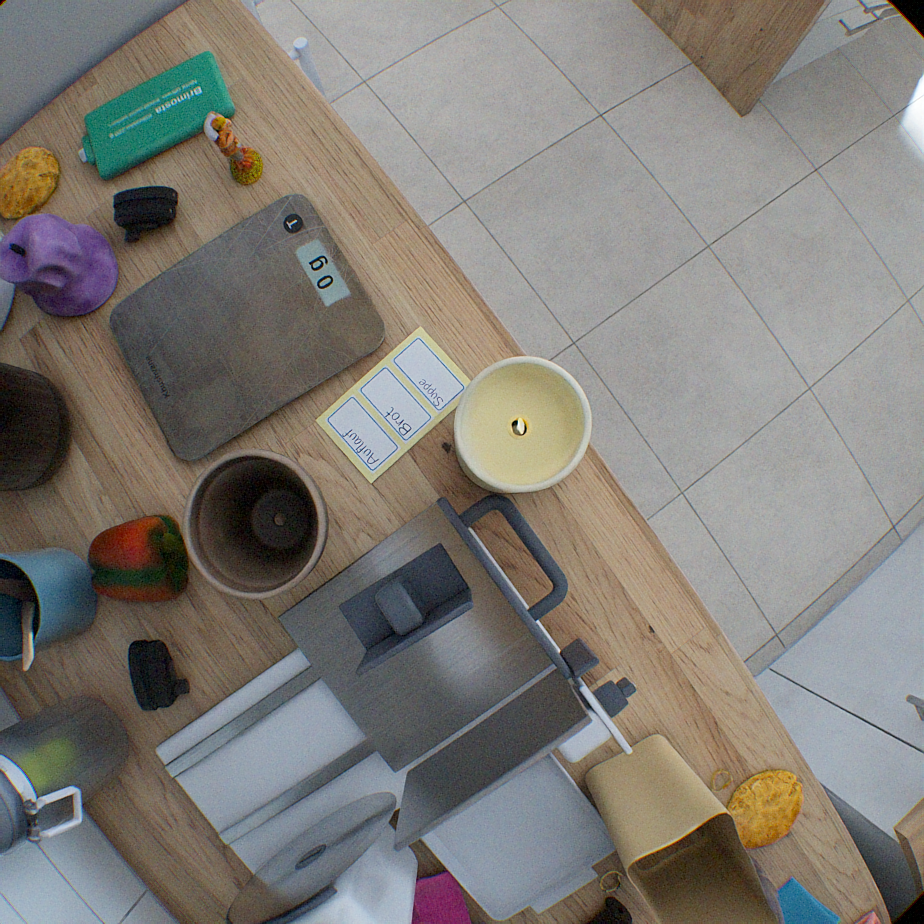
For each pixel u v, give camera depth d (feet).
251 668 2.082
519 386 1.635
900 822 2.161
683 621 2.085
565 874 2.029
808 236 5.169
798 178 5.192
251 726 2.003
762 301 5.145
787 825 2.005
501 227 5.173
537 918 2.042
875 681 3.419
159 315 2.071
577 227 5.172
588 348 5.131
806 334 5.133
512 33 5.251
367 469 2.101
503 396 1.634
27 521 2.103
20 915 1.403
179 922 2.041
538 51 5.243
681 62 5.240
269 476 1.975
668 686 2.076
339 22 5.262
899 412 5.105
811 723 3.552
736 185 5.188
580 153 5.199
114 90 2.170
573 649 1.881
